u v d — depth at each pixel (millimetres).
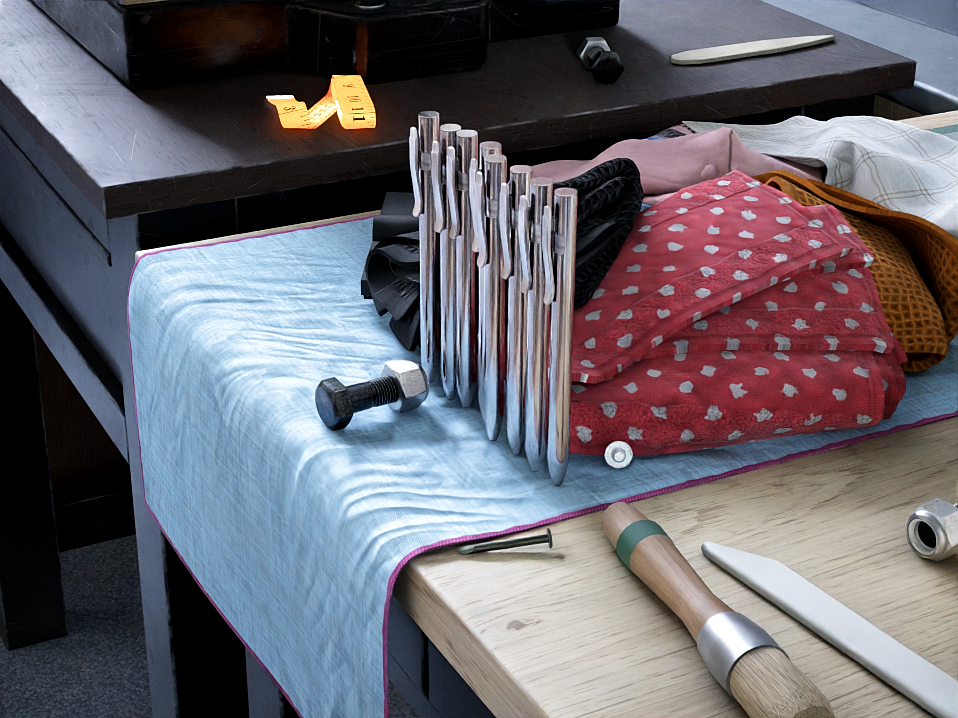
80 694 1933
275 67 1326
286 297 1003
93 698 1927
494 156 791
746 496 807
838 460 838
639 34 1433
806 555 762
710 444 840
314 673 875
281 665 926
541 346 792
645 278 879
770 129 1233
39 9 1491
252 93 1283
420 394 870
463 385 872
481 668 709
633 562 736
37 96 1273
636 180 939
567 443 800
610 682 679
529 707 674
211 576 1004
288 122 1202
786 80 1322
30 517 1949
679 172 1099
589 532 778
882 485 817
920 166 1144
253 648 963
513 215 784
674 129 1197
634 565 735
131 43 1269
